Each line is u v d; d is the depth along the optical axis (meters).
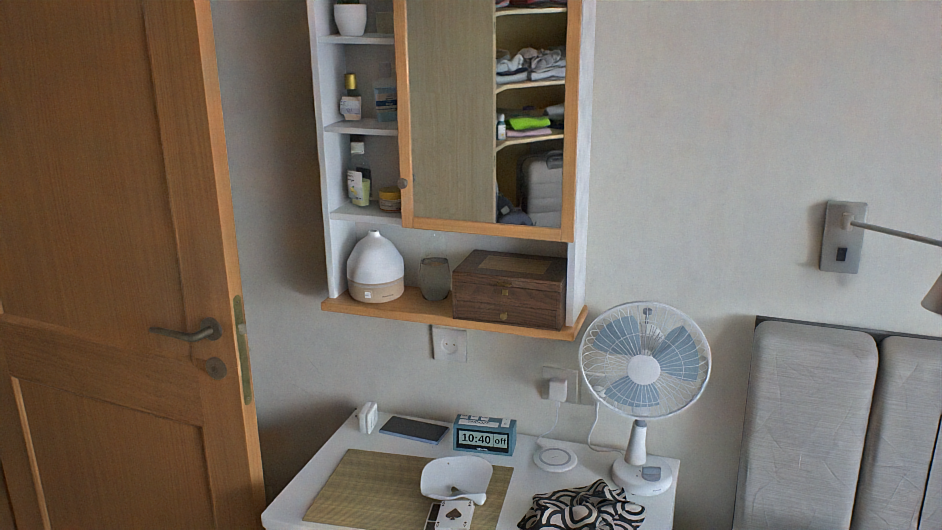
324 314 2.032
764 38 1.528
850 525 1.696
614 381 1.840
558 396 1.864
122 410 1.925
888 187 1.546
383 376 2.038
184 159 1.590
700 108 1.603
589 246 1.764
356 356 2.044
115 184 1.702
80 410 1.994
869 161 1.541
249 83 1.886
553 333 1.682
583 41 1.509
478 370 1.949
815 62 1.515
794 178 1.592
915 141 1.507
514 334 1.712
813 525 1.685
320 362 2.083
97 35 1.595
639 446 1.754
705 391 1.791
